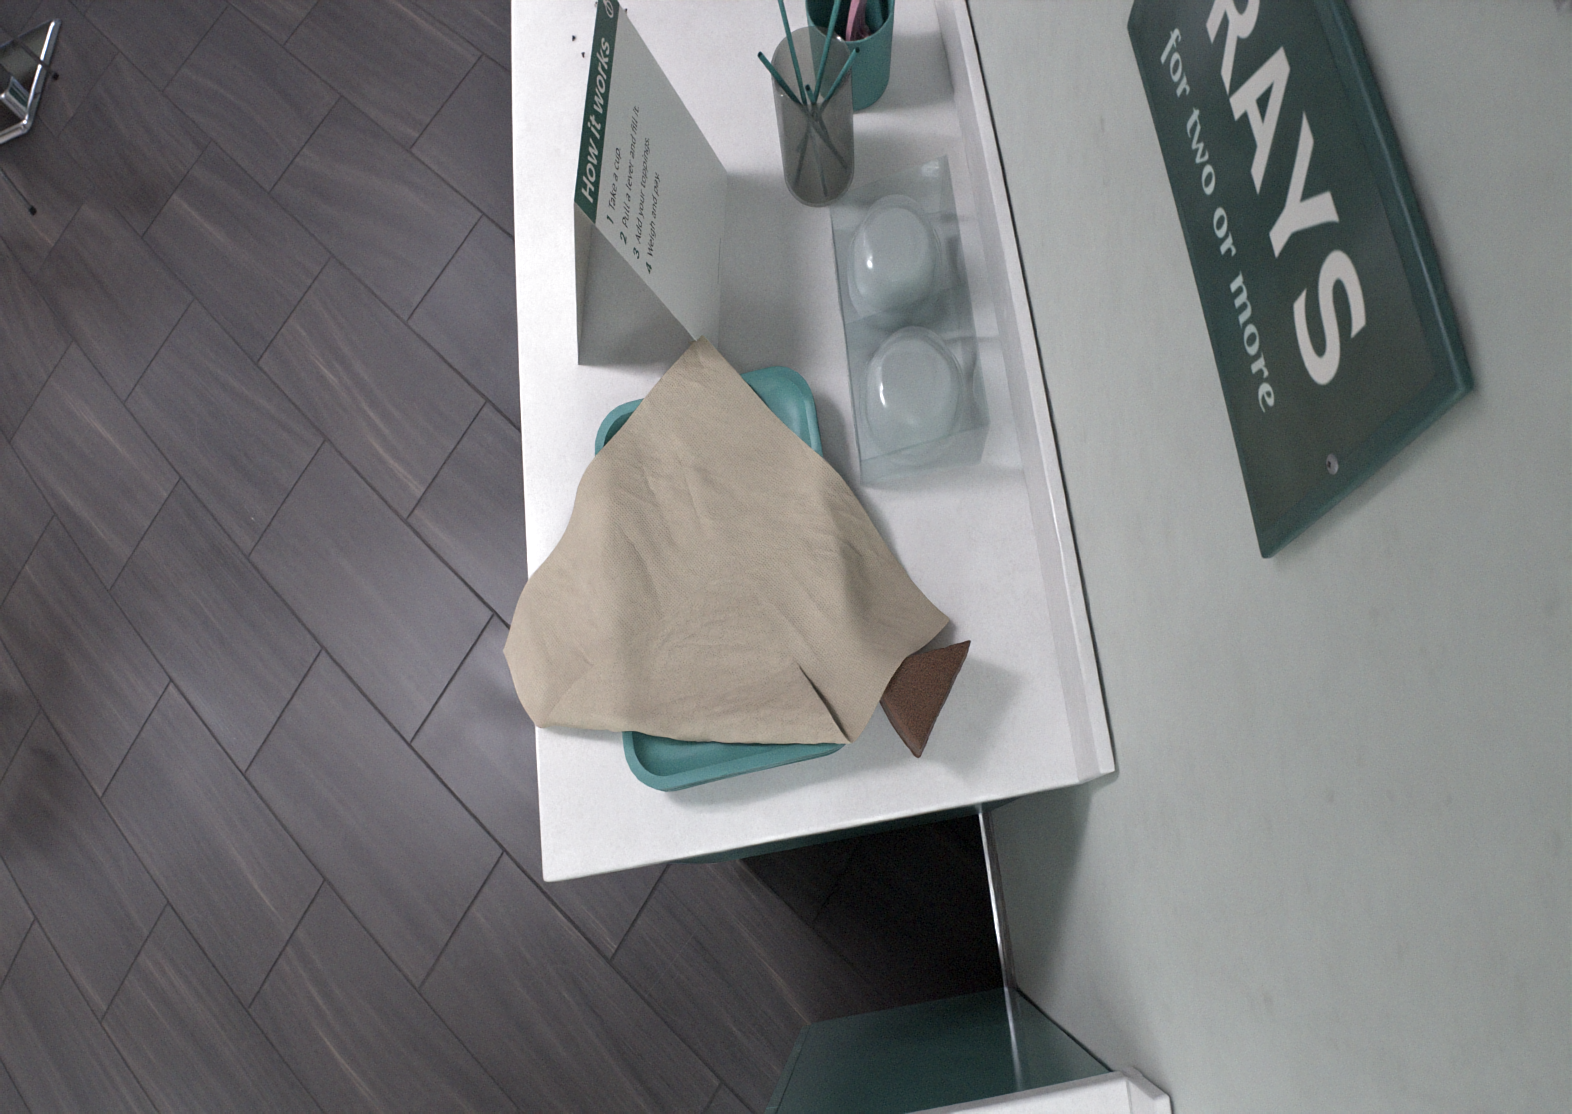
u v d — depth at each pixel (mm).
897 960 1717
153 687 1951
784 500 940
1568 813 269
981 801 898
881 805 900
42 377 2169
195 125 2301
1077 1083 846
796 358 1011
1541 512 270
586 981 1750
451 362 2064
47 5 2506
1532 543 276
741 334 1022
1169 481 606
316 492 2021
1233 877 573
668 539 942
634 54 873
